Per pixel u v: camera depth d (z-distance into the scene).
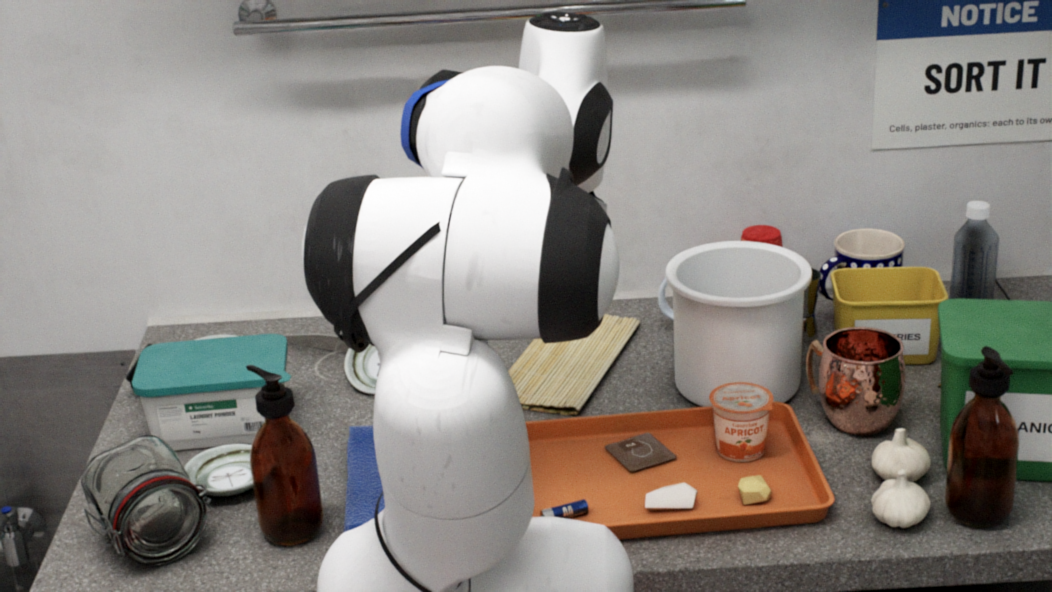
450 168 1.073
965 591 2.215
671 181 2.004
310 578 1.521
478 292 1.018
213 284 2.052
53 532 2.211
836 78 1.949
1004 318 1.625
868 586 1.518
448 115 1.079
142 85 1.933
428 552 1.120
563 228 1.016
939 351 1.881
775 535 1.546
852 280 1.902
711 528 1.551
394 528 1.135
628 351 1.923
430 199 1.032
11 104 1.939
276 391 1.516
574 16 1.470
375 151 1.977
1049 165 2.006
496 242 1.015
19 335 2.078
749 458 1.665
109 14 1.893
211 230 2.019
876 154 1.994
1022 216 2.036
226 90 1.938
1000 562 1.509
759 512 1.541
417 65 1.929
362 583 1.203
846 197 2.019
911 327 1.824
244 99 1.943
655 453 1.683
